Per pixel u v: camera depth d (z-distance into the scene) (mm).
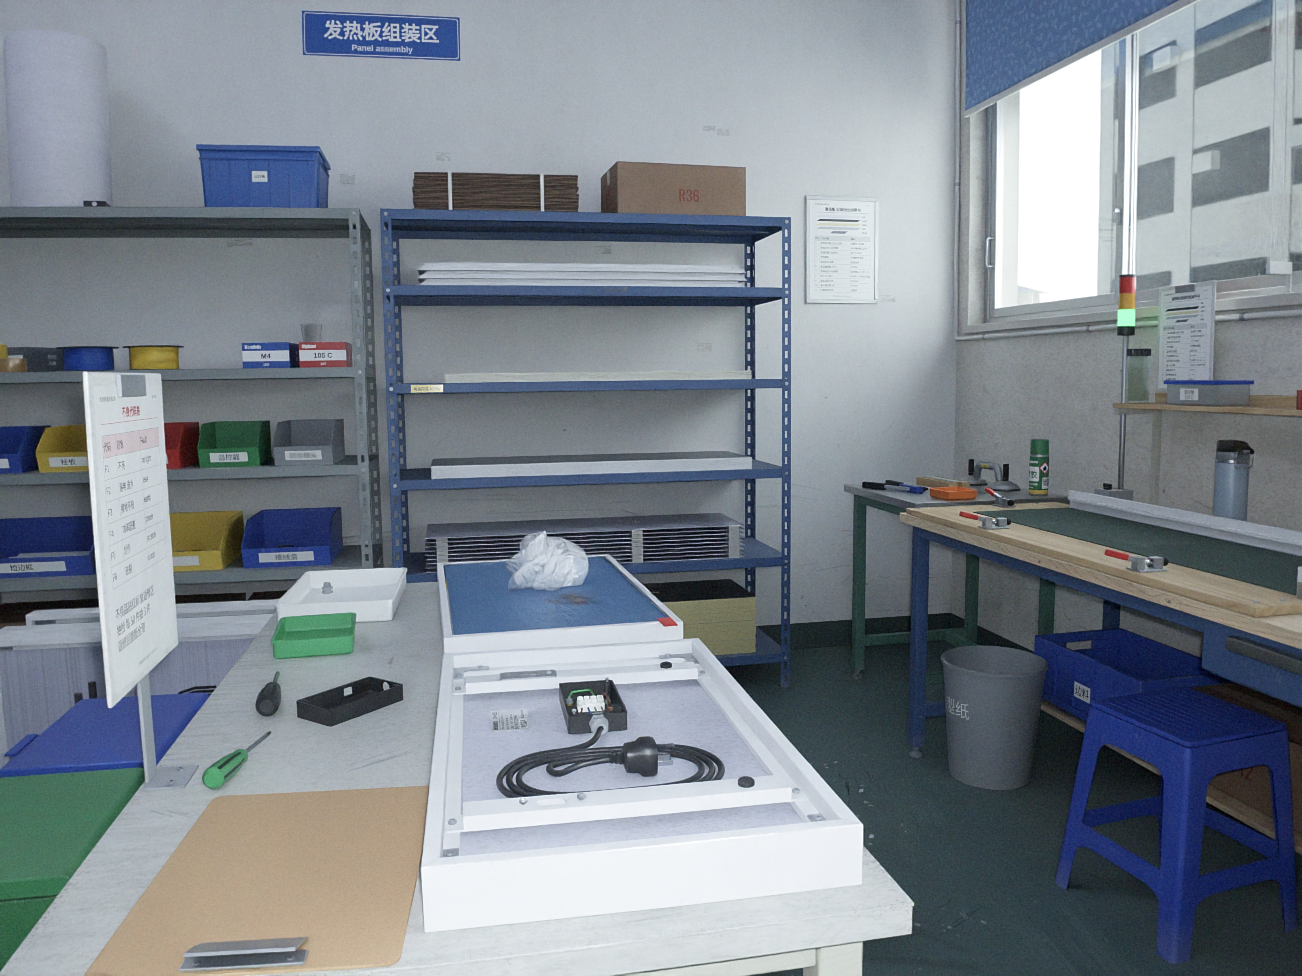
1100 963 1934
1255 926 2041
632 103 3905
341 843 879
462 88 3766
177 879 810
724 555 3737
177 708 1847
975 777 2807
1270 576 1893
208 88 3580
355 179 3721
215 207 3175
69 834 1317
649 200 3545
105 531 901
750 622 3744
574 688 1208
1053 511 2855
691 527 3649
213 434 3522
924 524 2858
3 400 3543
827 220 4113
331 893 791
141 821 926
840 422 4223
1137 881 2252
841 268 4147
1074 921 2092
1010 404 3888
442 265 3402
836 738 3220
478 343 3879
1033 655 2912
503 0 3763
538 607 1591
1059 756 3024
